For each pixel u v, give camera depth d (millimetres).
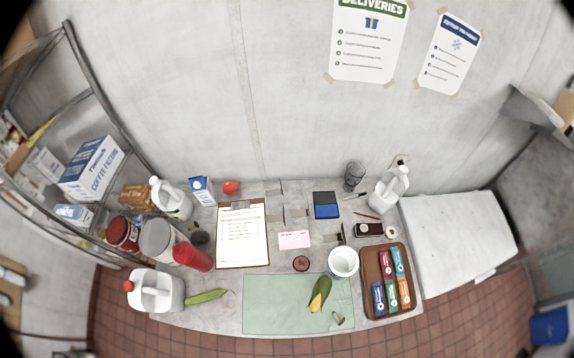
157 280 479
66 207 341
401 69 439
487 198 894
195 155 717
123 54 304
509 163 819
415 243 749
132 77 377
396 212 794
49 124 196
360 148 738
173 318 500
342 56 423
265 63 436
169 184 675
